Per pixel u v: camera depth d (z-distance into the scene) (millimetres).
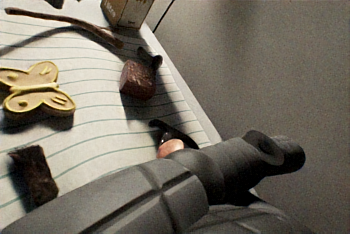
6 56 220
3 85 191
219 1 426
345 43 291
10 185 156
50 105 201
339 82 301
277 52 356
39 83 211
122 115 265
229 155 50
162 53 435
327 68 309
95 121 235
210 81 470
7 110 178
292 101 349
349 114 297
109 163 214
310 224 355
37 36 262
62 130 206
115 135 240
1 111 184
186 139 285
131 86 275
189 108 363
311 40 319
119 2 359
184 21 503
